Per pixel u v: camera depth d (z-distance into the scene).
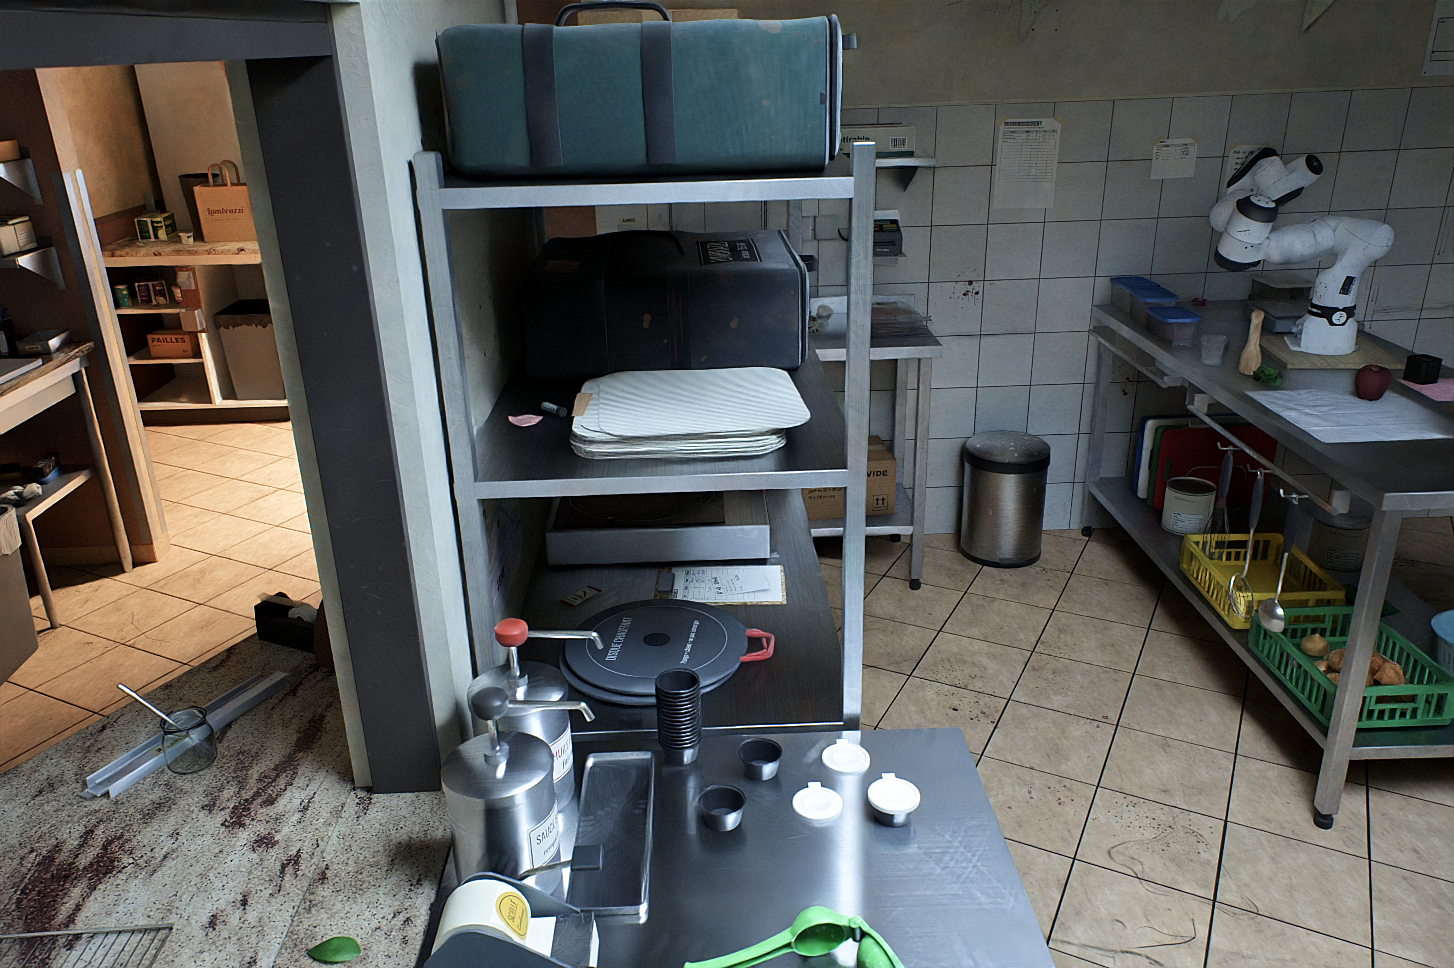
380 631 1.412
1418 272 4.042
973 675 3.408
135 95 6.017
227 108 6.002
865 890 1.314
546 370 1.874
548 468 1.514
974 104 3.773
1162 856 2.656
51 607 3.813
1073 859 2.655
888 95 3.759
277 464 5.284
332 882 1.351
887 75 3.735
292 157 1.196
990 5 3.666
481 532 1.502
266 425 5.833
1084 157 3.852
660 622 1.867
